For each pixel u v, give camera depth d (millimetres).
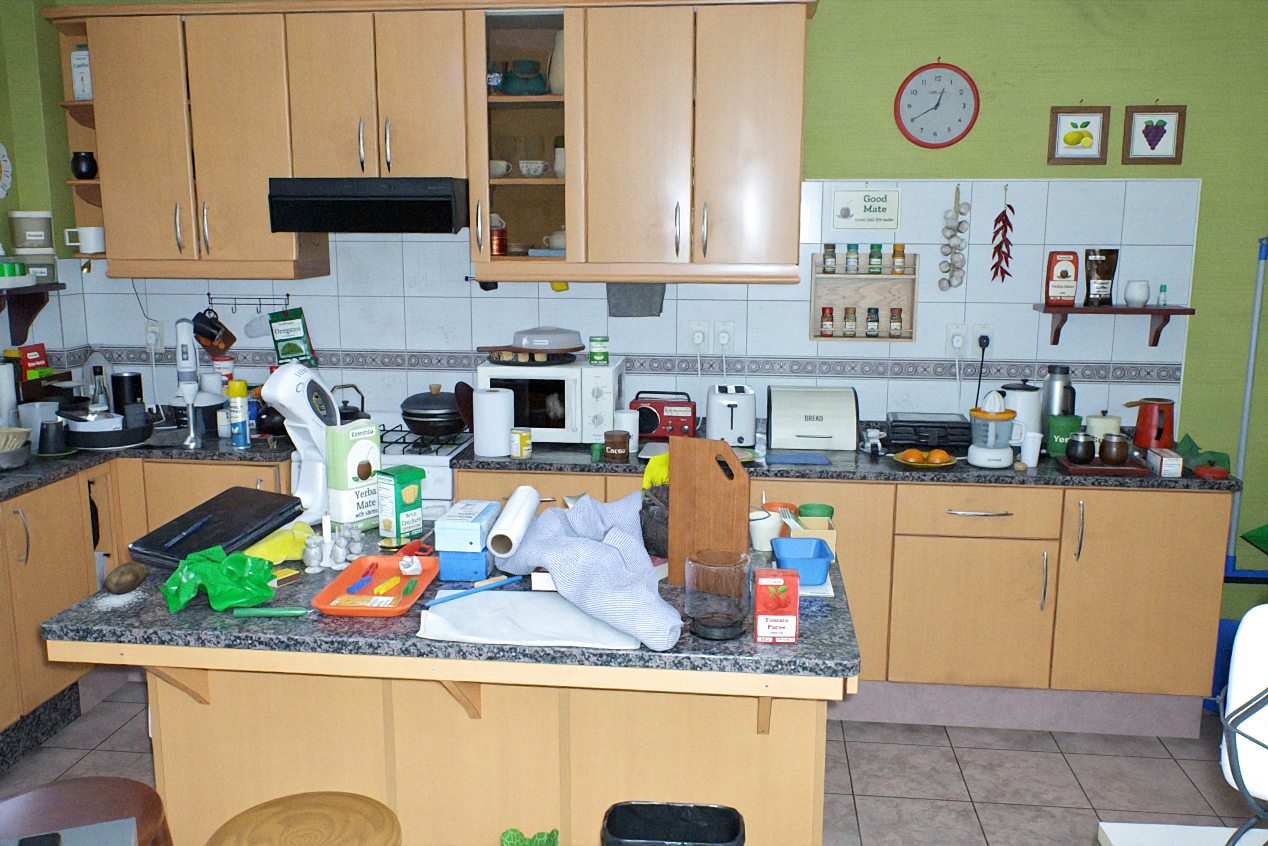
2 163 3872
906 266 3733
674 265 3620
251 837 1686
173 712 2270
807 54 3732
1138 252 3721
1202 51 3593
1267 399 3768
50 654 1974
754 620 1881
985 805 3080
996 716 3542
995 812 3044
